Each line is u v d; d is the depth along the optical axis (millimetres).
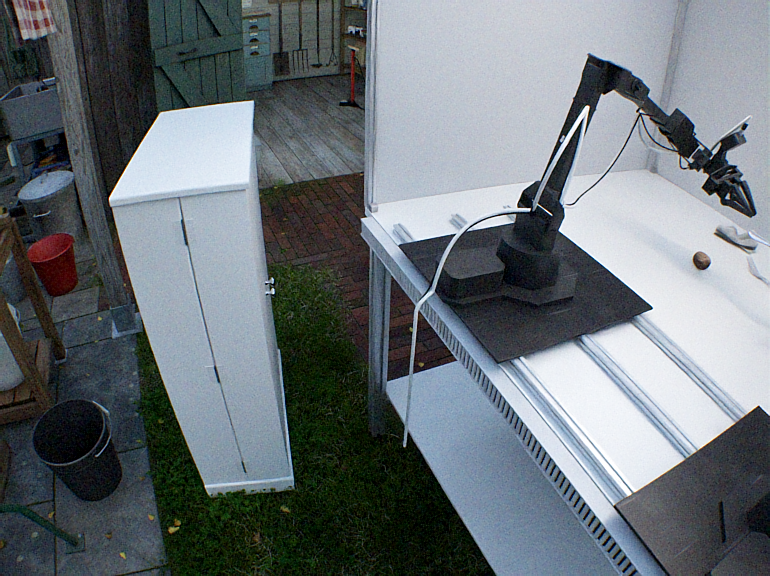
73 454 1547
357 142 4088
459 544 1440
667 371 825
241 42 2670
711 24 1198
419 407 1586
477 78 1181
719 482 601
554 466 694
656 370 827
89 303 2313
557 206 857
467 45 1117
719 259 1151
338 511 1520
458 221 1187
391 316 2312
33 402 1620
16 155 2718
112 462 1469
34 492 1436
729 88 1216
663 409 727
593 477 656
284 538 1435
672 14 1273
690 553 519
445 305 965
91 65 2389
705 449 651
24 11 978
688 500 583
